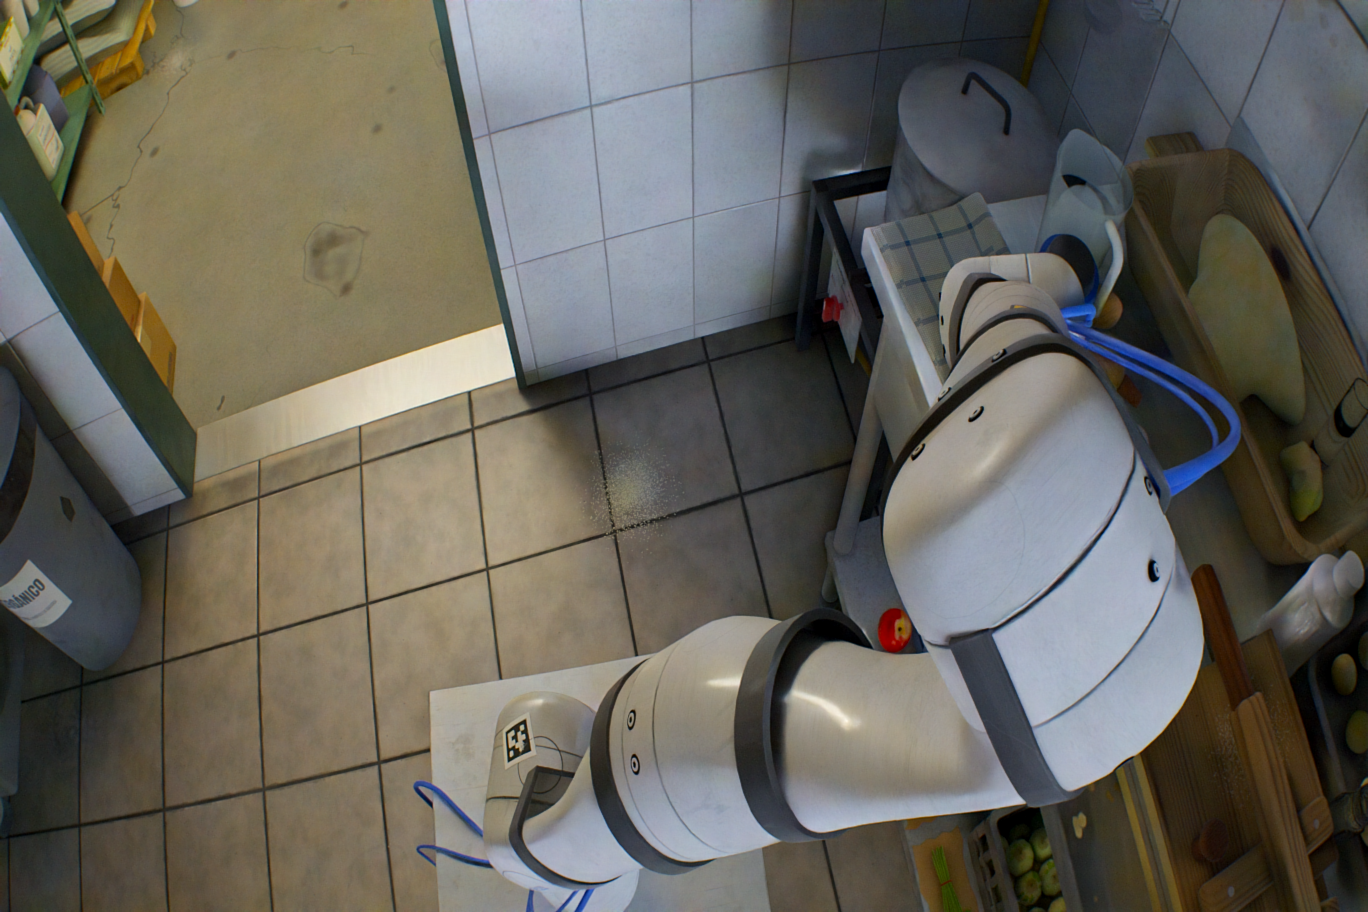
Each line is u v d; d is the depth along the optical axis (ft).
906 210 4.800
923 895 4.535
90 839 5.241
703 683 1.253
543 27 4.519
